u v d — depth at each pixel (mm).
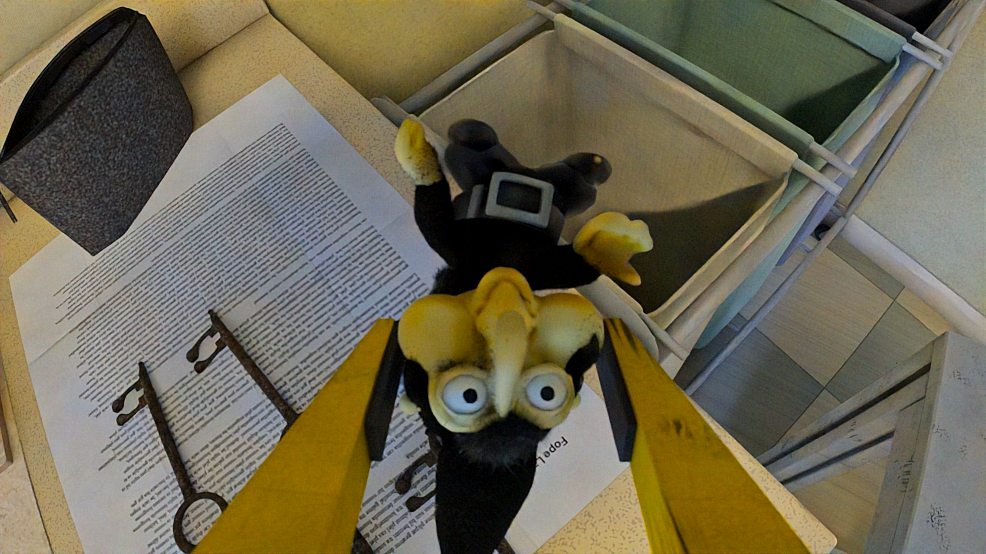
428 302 96
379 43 655
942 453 262
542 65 716
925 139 939
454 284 123
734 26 764
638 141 701
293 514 69
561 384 95
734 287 471
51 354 357
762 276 955
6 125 411
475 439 91
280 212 385
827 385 1117
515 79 700
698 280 499
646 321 453
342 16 597
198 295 361
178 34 471
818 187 500
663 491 71
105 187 368
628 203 820
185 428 314
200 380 329
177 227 395
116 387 335
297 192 391
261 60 480
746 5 722
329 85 445
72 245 407
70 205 350
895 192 1076
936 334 1121
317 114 429
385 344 106
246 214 389
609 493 264
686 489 72
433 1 663
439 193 108
